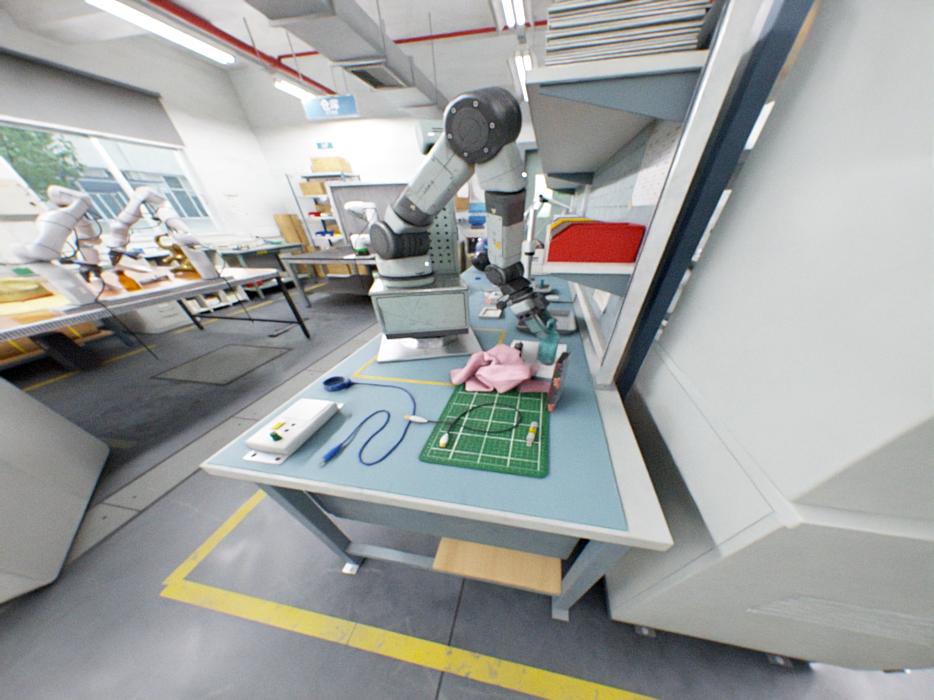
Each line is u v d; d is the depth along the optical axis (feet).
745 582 1.450
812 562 1.188
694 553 1.511
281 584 2.964
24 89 7.579
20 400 3.726
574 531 1.323
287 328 9.625
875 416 0.809
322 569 3.082
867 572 1.161
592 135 2.304
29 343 6.906
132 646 2.556
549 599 2.809
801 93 1.204
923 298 0.739
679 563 1.630
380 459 1.658
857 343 0.877
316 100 9.392
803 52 1.221
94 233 5.086
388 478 1.550
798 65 1.238
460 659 2.442
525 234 14.693
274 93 12.298
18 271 6.894
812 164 1.109
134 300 4.978
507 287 2.293
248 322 10.238
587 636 2.561
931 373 0.707
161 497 3.907
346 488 1.507
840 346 0.924
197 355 7.884
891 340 0.794
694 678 2.322
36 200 7.998
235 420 5.345
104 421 5.394
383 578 2.996
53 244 4.098
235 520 3.593
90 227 4.952
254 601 2.835
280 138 13.384
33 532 3.048
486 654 2.469
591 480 1.515
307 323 10.031
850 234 0.937
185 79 10.795
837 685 2.274
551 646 2.507
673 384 1.955
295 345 8.368
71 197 4.396
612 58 1.310
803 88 1.197
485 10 8.755
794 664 2.382
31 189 8.006
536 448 1.713
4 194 7.369
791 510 1.019
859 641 1.733
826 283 0.996
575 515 1.344
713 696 2.235
